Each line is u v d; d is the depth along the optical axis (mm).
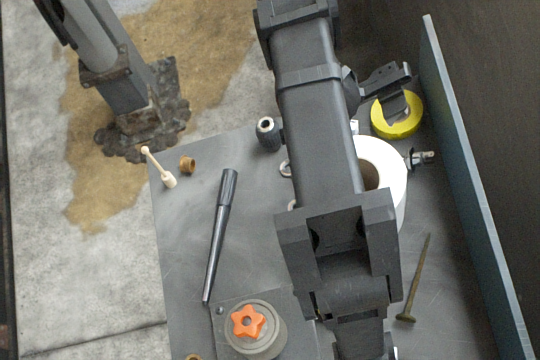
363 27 1971
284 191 888
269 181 898
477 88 1057
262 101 1998
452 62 1190
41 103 2234
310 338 811
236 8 2118
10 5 2398
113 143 2087
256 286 862
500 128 977
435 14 1241
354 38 1970
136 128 2051
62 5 1523
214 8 2142
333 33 447
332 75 395
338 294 411
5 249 2074
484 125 1065
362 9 1989
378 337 545
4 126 2235
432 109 831
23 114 2242
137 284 1946
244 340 744
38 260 2065
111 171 2080
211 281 861
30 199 2138
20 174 2176
